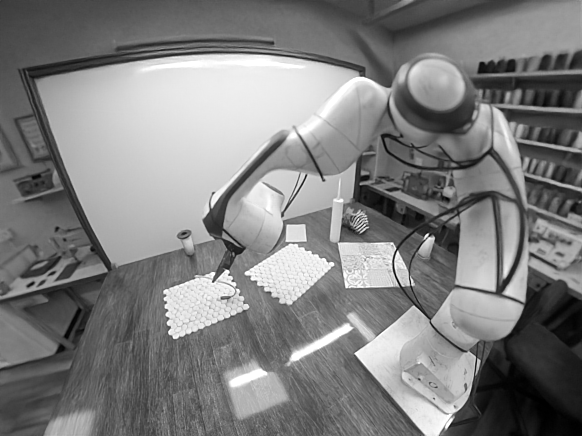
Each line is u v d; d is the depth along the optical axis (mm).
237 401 347
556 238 633
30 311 703
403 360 386
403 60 1613
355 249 888
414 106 176
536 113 751
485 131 172
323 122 269
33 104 346
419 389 315
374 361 413
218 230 348
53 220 952
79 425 220
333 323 558
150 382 353
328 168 300
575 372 381
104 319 500
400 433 255
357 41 1457
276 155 293
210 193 898
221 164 865
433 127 184
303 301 646
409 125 215
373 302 616
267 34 1150
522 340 587
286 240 978
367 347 454
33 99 340
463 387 256
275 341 510
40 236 923
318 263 816
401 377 355
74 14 547
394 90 194
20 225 813
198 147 780
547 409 471
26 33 464
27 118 632
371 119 253
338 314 587
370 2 1038
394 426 271
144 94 567
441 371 286
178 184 803
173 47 517
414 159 1978
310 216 1210
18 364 704
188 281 726
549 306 563
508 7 652
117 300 589
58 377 736
